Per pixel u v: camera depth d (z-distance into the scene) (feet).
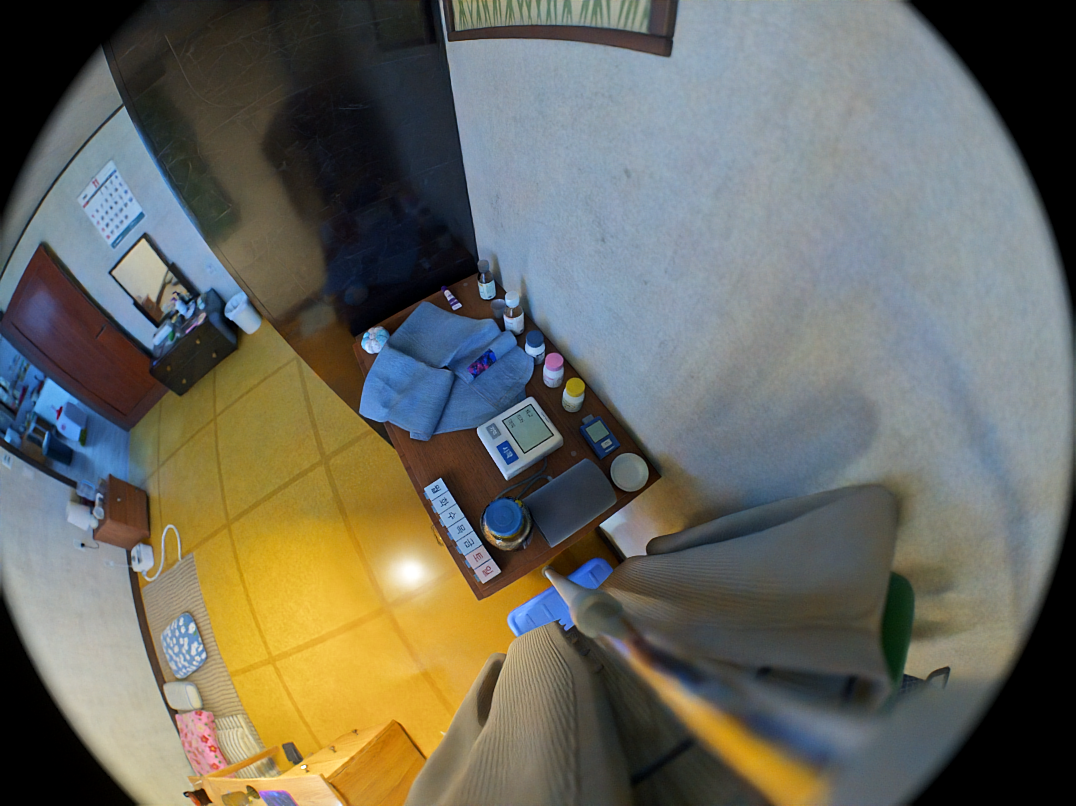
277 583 4.496
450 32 1.141
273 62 0.840
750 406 1.189
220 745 2.223
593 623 0.665
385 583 4.615
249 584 4.427
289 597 4.398
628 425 2.300
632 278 1.464
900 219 0.355
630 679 0.848
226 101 0.841
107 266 3.232
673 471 2.033
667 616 0.946
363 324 2.959
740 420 1.280
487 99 1.459
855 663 0.214
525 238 2.145
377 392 2.533
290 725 3.174
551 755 0.464
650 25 0.508
